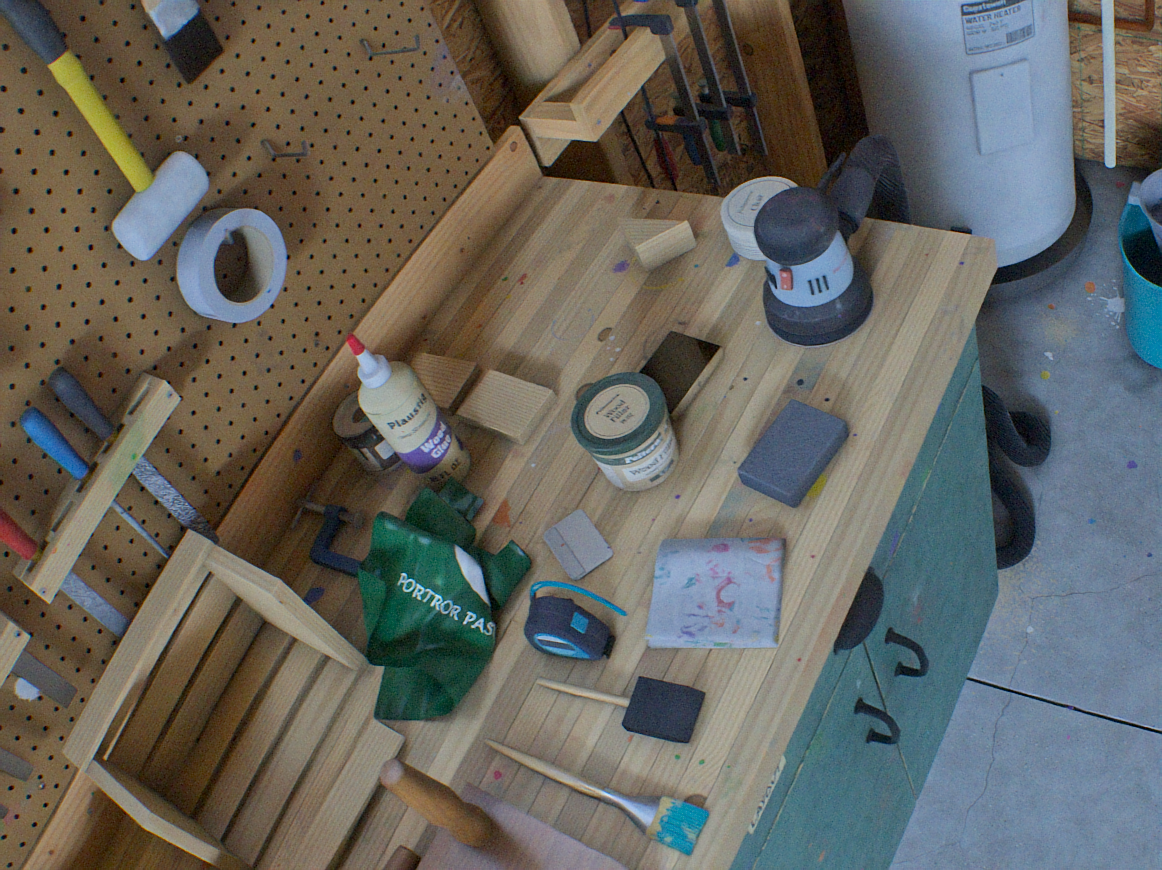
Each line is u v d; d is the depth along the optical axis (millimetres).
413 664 943
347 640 1041
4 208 716
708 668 946
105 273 839
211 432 1013
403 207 1207
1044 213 2228
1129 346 2201
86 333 833
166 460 961
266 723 988
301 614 920
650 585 1010
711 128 1740
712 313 1208
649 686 930
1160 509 1960
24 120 711
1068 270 2361
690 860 842
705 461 1085
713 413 1120
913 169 2146
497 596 1015
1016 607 1906
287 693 1005
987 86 1908
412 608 985
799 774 1056
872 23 1892
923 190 2179
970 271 1168
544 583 947
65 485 841
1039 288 2340
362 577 987
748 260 1249
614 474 1055
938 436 1232
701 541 1014
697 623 969
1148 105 2342
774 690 921
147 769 921
